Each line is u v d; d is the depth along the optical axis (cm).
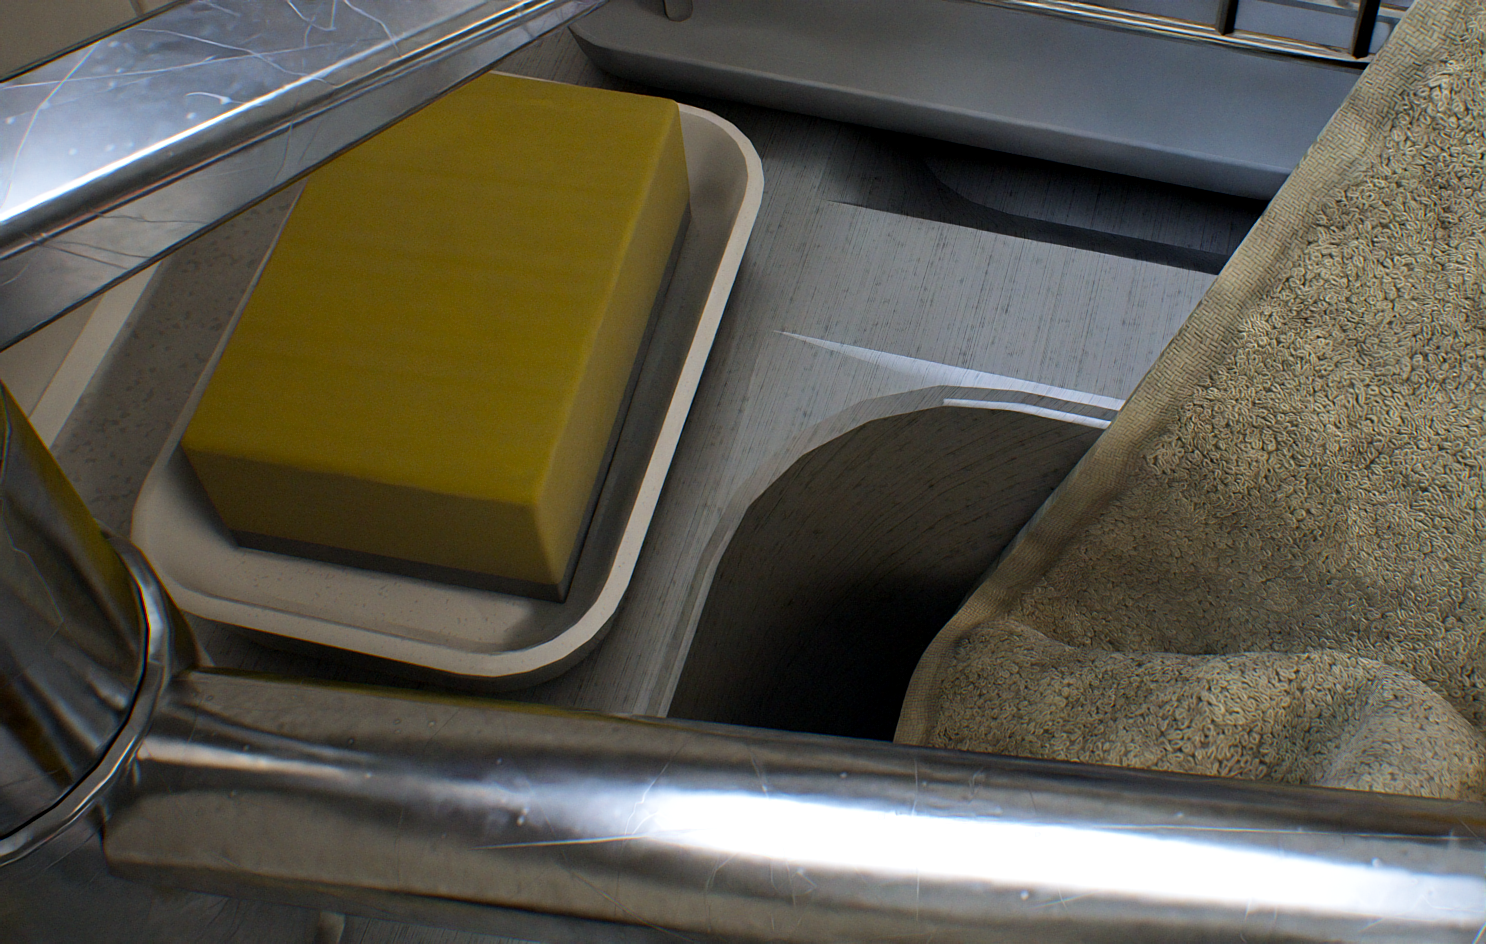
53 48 35.4
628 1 43.7
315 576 34.3
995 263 39.8
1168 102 42.2
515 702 22.7
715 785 20.5
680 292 38.4
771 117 42.2
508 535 31.8
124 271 18.7
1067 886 18.8
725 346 38.4
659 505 36.2
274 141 18.6
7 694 20.6
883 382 38.1
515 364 32.5
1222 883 18.4
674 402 34.7
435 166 35.1
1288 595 38.7
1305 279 36.1
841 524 39.9
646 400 36.8
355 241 34.0
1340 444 36.7
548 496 31.4
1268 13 43.9
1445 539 36.7
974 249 40.1
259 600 33.9
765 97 41.5
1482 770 35.2
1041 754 38.3
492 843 21.0
